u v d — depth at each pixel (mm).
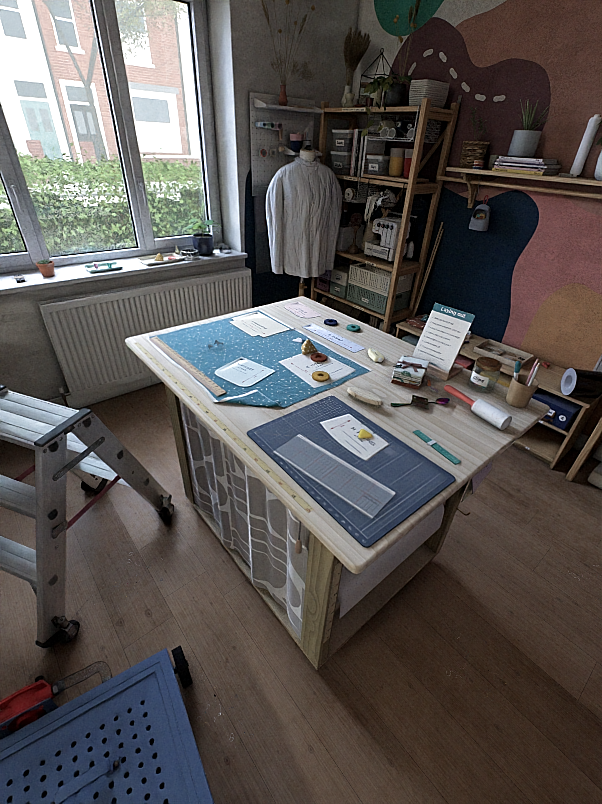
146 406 2652
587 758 1215
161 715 1111
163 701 1135
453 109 2312
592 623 1566
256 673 1366
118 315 2406
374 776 1158
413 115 2461
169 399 1560
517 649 1471
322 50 2573
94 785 987
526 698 1341
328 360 1402
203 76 2400
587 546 1872
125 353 2551
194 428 1491
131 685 1167
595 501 2117
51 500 1246
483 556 1800
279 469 932
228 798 1105
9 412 1315
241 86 2353
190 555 1734
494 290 2550
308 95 2652
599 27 1787
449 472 951
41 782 987
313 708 1289
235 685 1333
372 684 1354
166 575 1651
